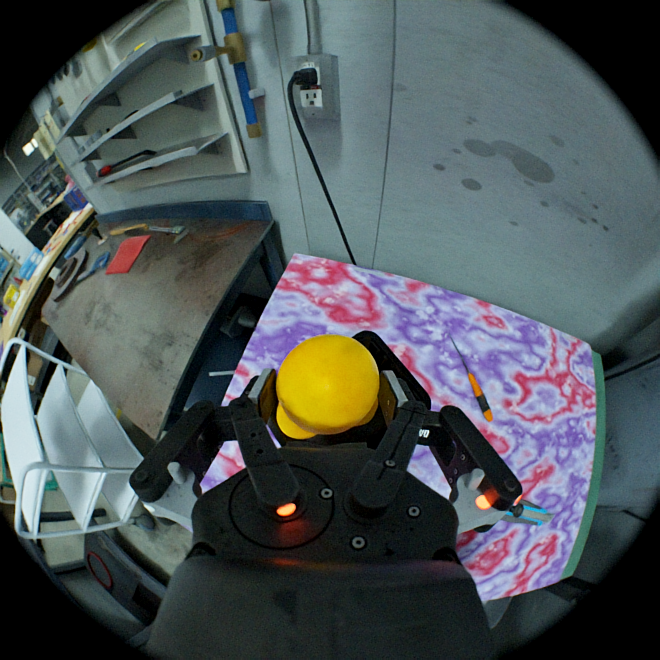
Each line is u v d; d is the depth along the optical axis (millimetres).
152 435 324
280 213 558
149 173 454
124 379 374
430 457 281
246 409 99
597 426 239
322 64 185
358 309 393
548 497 209
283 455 75
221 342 857
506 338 350
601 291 318
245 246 507
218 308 445
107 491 725
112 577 452
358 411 125
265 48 181
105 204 661
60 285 530
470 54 120
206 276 475
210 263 492
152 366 385
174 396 363
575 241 282
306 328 383
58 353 1354
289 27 143
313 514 52
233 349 841
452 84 179
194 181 505
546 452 249
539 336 345
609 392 315
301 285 422
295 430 247
